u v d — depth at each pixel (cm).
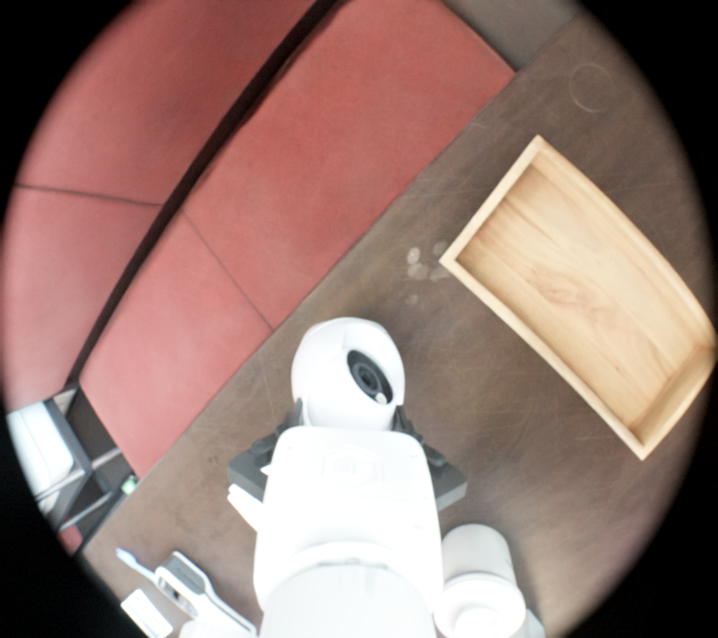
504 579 32.3
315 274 72.1
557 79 32.2
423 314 39.4
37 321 61.3
